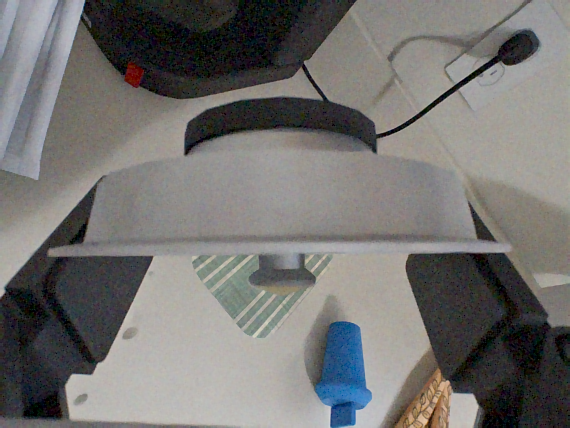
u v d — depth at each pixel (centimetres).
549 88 37.2
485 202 46.8
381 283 43.3
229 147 5.4
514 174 43.0
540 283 46.5
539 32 35.5
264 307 32.6
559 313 32.3
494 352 6.3
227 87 38.9
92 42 33.4
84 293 6.8
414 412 35.8
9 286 5.6
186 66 33.8
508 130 41.4
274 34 39.1
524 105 39.3
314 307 36.0
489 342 6.5
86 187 27.9
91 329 7.1
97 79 32.2
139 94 34.1
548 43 35.4
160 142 33.3
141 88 34.5
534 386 5.1
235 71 37.6
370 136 6.2
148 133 33.0
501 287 6.2
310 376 32.6
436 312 8.3
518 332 6.0
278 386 30.5
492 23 38.1
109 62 33.6
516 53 33.5
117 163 30.1
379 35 46.8
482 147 44.1
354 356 31.3
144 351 25.6
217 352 28.6
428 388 38.1
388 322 41.3
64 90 30.0
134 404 24.0
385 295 42.9
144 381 24.9
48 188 26.3
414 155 48.7
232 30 39.9
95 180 28.5
